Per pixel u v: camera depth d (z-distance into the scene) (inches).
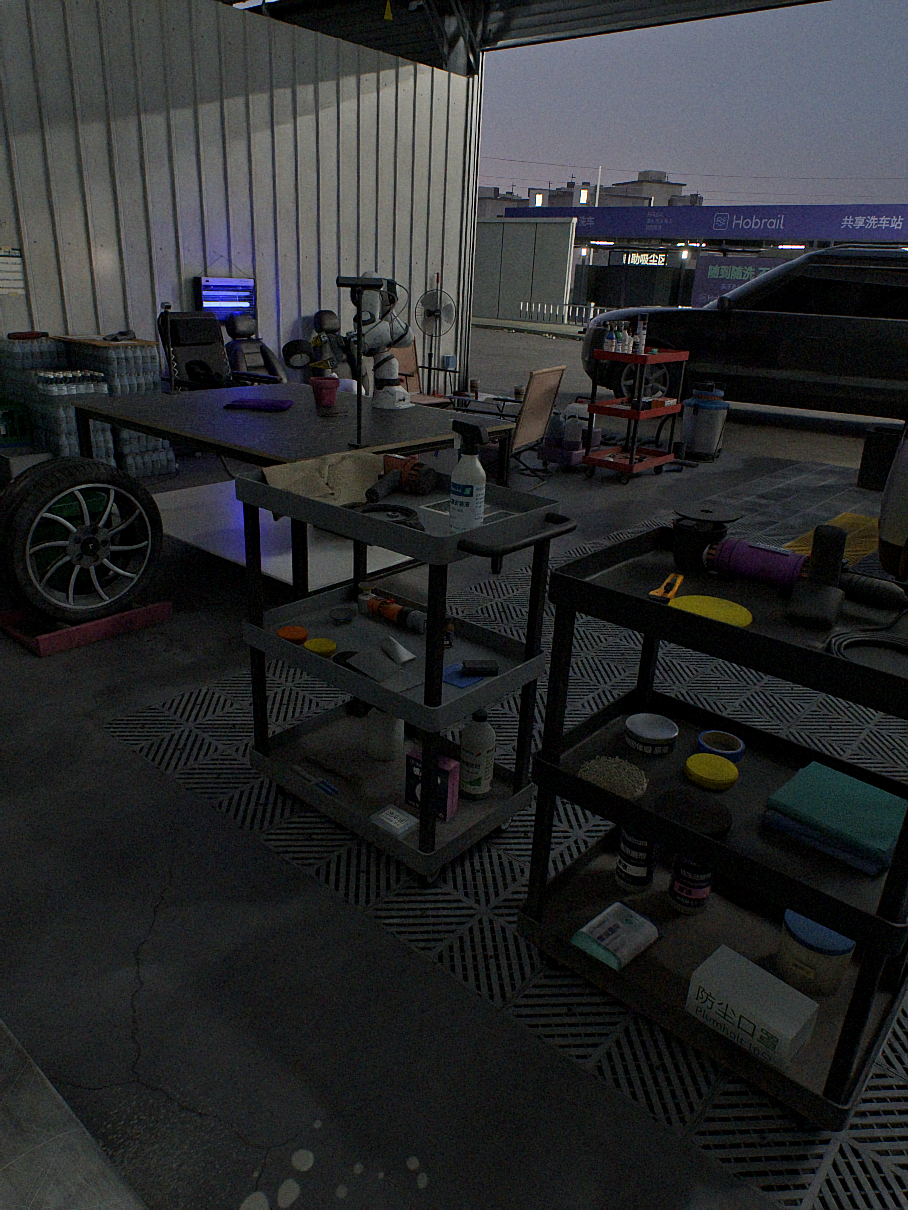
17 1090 20.15
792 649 47.02
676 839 55.55
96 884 77.67
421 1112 58.15
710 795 61.81
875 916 47.92
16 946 70.34
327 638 84.62
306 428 137.97
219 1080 59.72
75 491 119.32
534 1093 59.89
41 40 201.16
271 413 150.00
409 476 80.72
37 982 66.98
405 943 72.62
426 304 307.07
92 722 104.40
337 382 158.97
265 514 160.58
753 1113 59.22
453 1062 61.93
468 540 64.02
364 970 69.63
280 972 69.04
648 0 267.95
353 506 75.60
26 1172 18.37
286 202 264.23
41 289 216.65
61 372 205.28
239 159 248.19
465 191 321.14
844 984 64.58
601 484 236.58
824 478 258.43
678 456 270.35
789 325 319.39
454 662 80.78
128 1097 58.20
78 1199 17.90
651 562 65.40
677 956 66.48
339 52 262.99
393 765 90.10
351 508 75.13
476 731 82.53
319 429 137.66
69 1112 19.71
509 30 301.08
